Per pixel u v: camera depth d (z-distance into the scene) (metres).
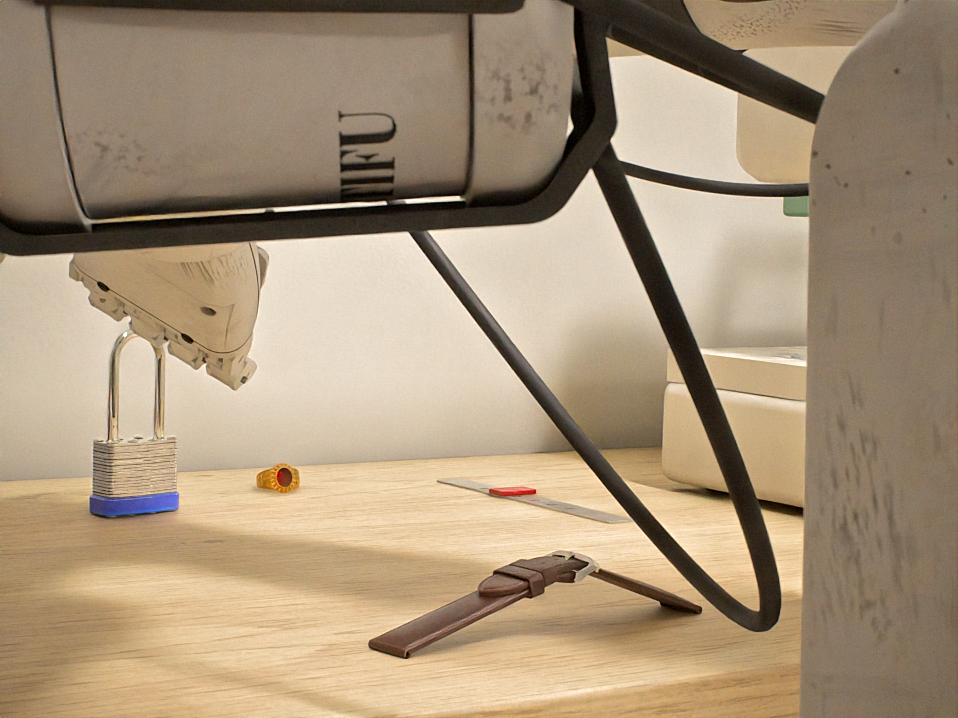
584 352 1.281
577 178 0.329
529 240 1.251
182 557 0.873
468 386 1.235
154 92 0.306
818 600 0.301
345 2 0.294
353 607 0.781
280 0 0.293
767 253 1.358
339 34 0.304
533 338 1.259
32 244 0.325
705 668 0.698
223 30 0.302
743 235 1.346
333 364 1.183
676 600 0.780
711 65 0.327
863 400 0.292
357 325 1.189
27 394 1.081
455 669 0.685
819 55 1.037
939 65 0.279
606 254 1.285
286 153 0.317
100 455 0.970
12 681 0.646
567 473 1.175
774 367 1.051
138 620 0.744
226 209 0.337
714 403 0.384
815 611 0.301
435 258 0.607
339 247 1.178
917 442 0.284
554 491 1.102
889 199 0.287
